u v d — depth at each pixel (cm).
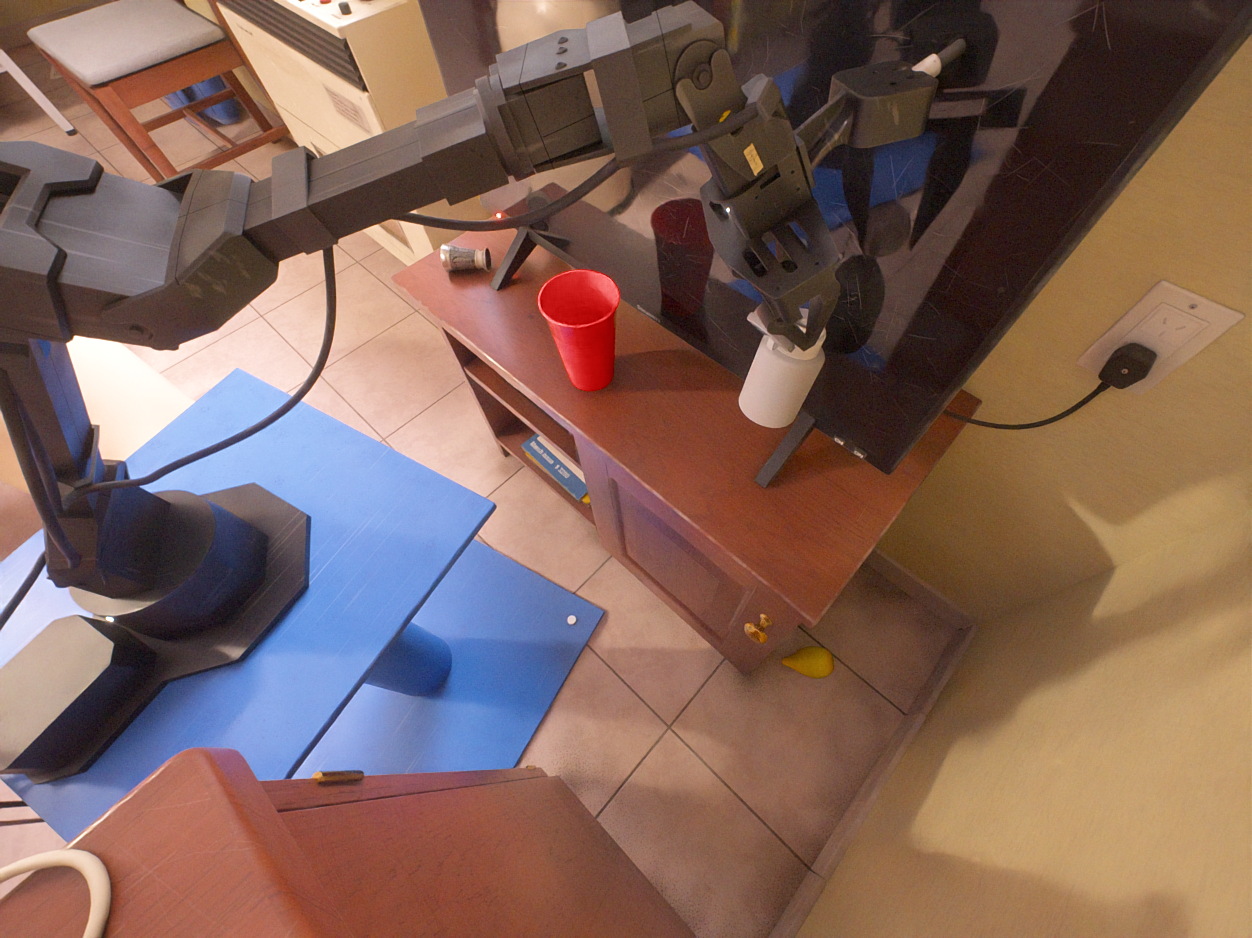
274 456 61.8
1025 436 69.2
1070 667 65.1
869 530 59.2
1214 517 59.4
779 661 105.4
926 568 103.3
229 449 62.3
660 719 100.3
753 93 25.2
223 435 63.3
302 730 47.2
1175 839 38.0
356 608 52.7
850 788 94.5
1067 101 27.7
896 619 109.5
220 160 163.5
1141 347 52.3
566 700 102.1
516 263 78.5
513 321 75.8
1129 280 50.4
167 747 46.6
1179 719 45.1
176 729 47.3
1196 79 24.2
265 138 169.0
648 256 60.8
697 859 89.4
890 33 31.0
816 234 30.5
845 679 103.7
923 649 106.4
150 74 141.9
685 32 23.5
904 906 60.7
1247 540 53.3
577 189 27.8
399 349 148.0
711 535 59.0
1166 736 45.1
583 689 103.0
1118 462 62.9
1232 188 41.9
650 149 25.5
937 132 32.7
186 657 49.6
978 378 68.3
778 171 30.4
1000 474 76.0
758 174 28.7
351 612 52.5
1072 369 59.5
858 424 55.0
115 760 46.1
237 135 204.1
